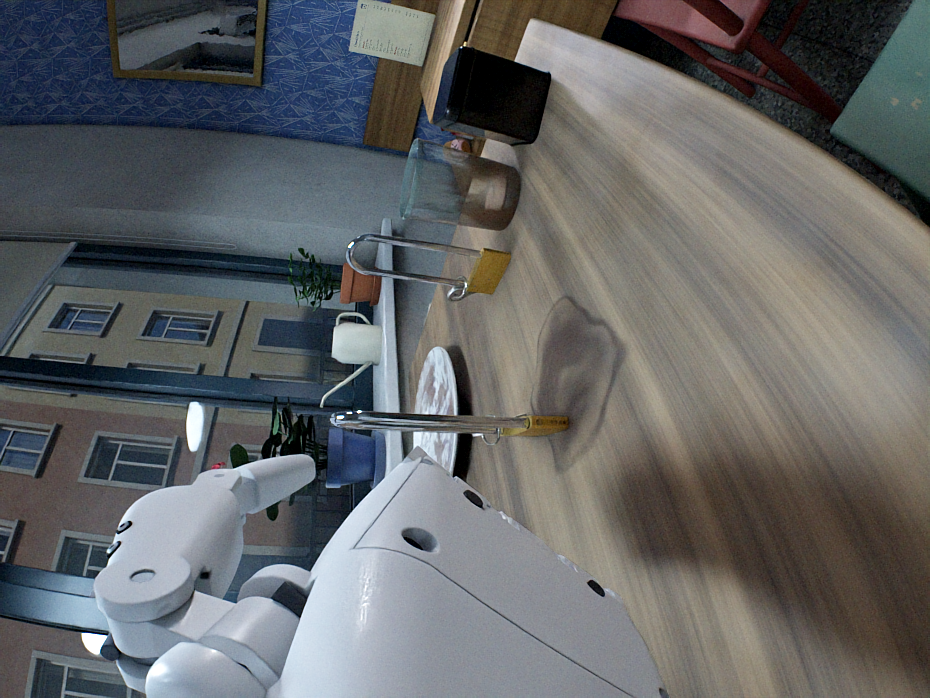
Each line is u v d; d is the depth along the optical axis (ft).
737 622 0.379
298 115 5.071
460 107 0.934
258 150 4.818
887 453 0.262
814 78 2.010
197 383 2.942
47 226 3.187
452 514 0.242
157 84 4.215
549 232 0.930
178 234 3.705
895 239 0.261
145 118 4.515
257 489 0.336
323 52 4.466
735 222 0.447
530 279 1.011
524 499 0.941
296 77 4.651
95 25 3.354
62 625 1.528
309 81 4.731
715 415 0.467
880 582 0.243
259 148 4.864
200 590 0.189
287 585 0.167
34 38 3.138
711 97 0.470
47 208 3.045
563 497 0.785
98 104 4.136
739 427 0.430
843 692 0.241
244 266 4.010
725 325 0.462
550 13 2.062
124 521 0.201
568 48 0.860
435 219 4.740
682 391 0.526
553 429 0.794
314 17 4.092
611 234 0.704
